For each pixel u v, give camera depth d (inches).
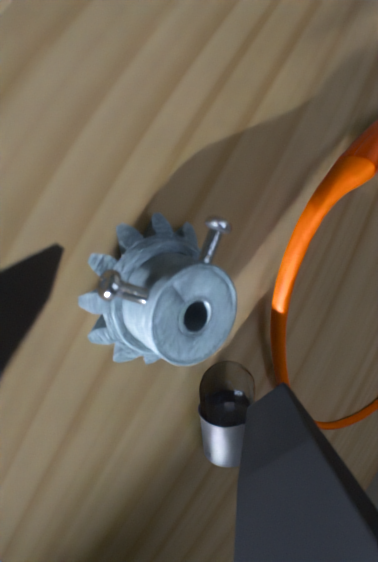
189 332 2.90
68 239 3.04
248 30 3.45
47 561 3.69
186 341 2.91
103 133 2.97
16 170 2.67
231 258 4.05
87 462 3.67
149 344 2.85
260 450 2.76
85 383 3.45
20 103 2.54
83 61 2.70
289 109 4.01
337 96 4.42
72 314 3.22
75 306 3.22
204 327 2.97
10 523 3.32
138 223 3.35
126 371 3.67
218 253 3.93
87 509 3.82
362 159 3.99
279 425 2.76
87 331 3.34
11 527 3.33
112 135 3.01
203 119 3.44
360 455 7.83
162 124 3.23
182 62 3.16
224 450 3.98
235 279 4.15
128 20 2.79
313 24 3.91
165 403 4.04
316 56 4.05
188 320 3.12
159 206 3.43
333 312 5.43
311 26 3.90
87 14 2.59
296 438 2.56
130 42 2.86
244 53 3.49
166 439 4.19
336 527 1.99
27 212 2.80
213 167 3.64
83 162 2.94
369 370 6.72
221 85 3.45
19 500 3.32
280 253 4.45
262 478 2.60
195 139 3.45
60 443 3.44
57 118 2.73
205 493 4.89
